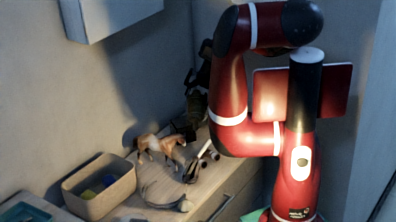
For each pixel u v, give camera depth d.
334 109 1.272
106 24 1.357
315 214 1.413
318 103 1.258
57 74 1.380
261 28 1.029
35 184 1.434
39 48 1.303
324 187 1.882
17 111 1.304
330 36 1.557
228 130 1.279
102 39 1.488
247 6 1.041
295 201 1.348
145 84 1.732
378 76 1.680
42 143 1.409
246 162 1.775
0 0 1.172
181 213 1.481
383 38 1.571
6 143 1.305
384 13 1.483
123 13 1.401
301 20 1.022
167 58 1.798
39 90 1.343
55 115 1.419
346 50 1.548
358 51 1.527
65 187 1.497
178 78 1.898
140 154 1.754
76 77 1.443
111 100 1.604
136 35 1.614
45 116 1.388
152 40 1.693
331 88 1.234
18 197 1.360
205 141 1.804
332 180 1.841
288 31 1.030
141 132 1.797
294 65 1.151
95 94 1.532
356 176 1.877
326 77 1.216
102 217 1.473
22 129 1.335
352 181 1.841
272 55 1.412
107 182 1.554
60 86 1.402
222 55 1.081
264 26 1.028
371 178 2.167
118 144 1.704
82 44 1.425
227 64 1.095
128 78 1.644
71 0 1.278
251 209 1.959
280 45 1.070
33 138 1.376
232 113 1.227
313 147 1.282
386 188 2.595
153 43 1.702
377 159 2.153
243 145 1.322
